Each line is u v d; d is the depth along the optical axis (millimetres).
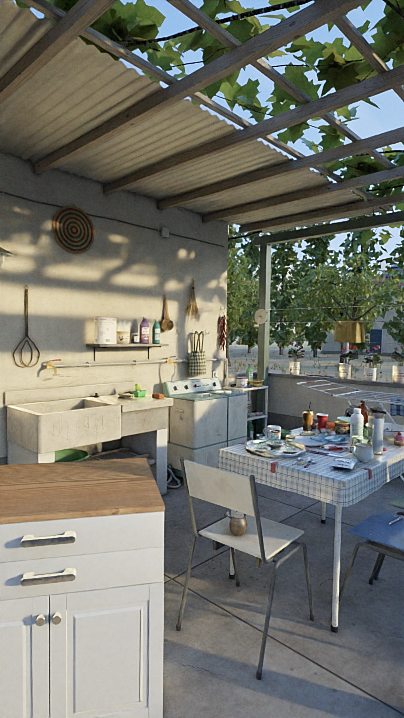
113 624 1489
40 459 2930
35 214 3346
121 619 1495
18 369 3306
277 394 5316
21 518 1403
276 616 2143
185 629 2037
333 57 2161
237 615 2146
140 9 2009
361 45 1913
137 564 1501
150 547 1509
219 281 4909
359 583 2445
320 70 2222
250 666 1813
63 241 3509
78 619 1460
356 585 2424
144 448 3791
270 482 2180
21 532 1405
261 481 2220
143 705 1535
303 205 4285
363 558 2726
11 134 2858
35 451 2897
